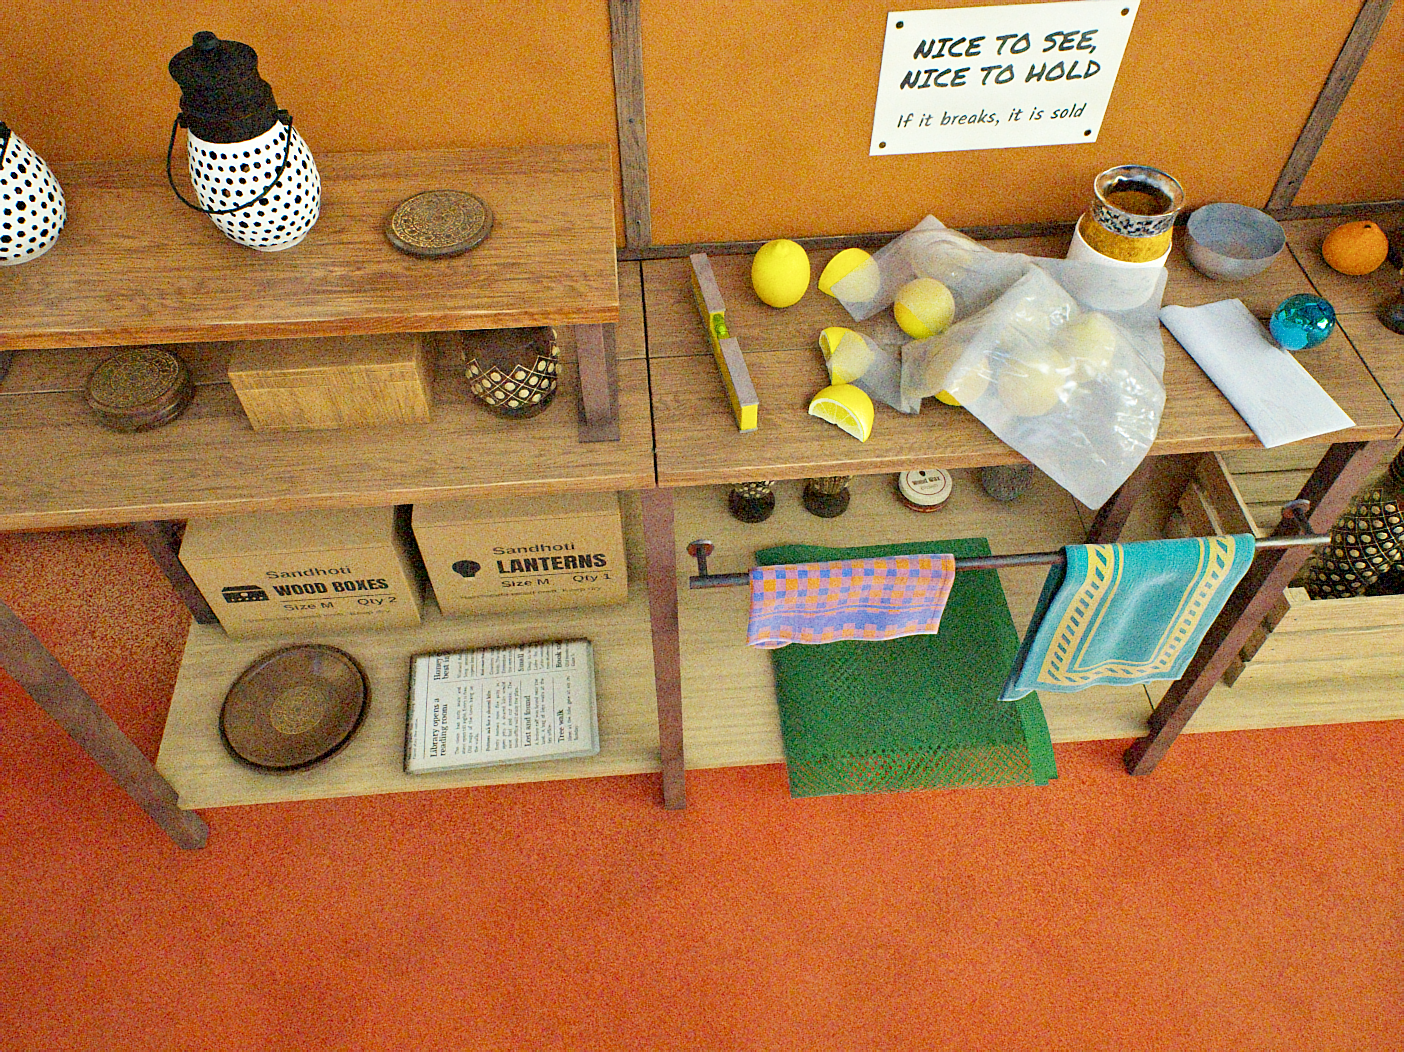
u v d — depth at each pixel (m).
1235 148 1.184
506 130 1.099
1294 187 1.226
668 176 1.154
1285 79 1.125
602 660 1.703
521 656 1.675
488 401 1.055
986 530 1.853
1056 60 1.085
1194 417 1.073
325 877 1.618
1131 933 1.557
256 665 1.664
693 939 1.556
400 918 1.579
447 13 1.004
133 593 1.935
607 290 0.928
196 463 1.049
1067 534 1.846
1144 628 1.234
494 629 1.740
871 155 1.154
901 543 1.836
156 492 1.027
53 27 0.990
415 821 1.669
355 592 1.660
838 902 1.586
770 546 1.837
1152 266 1.129
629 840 1.647
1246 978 1.519
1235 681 1.645
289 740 1.607
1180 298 1.181
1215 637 1.413
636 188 1.158
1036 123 1.138
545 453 1.053
